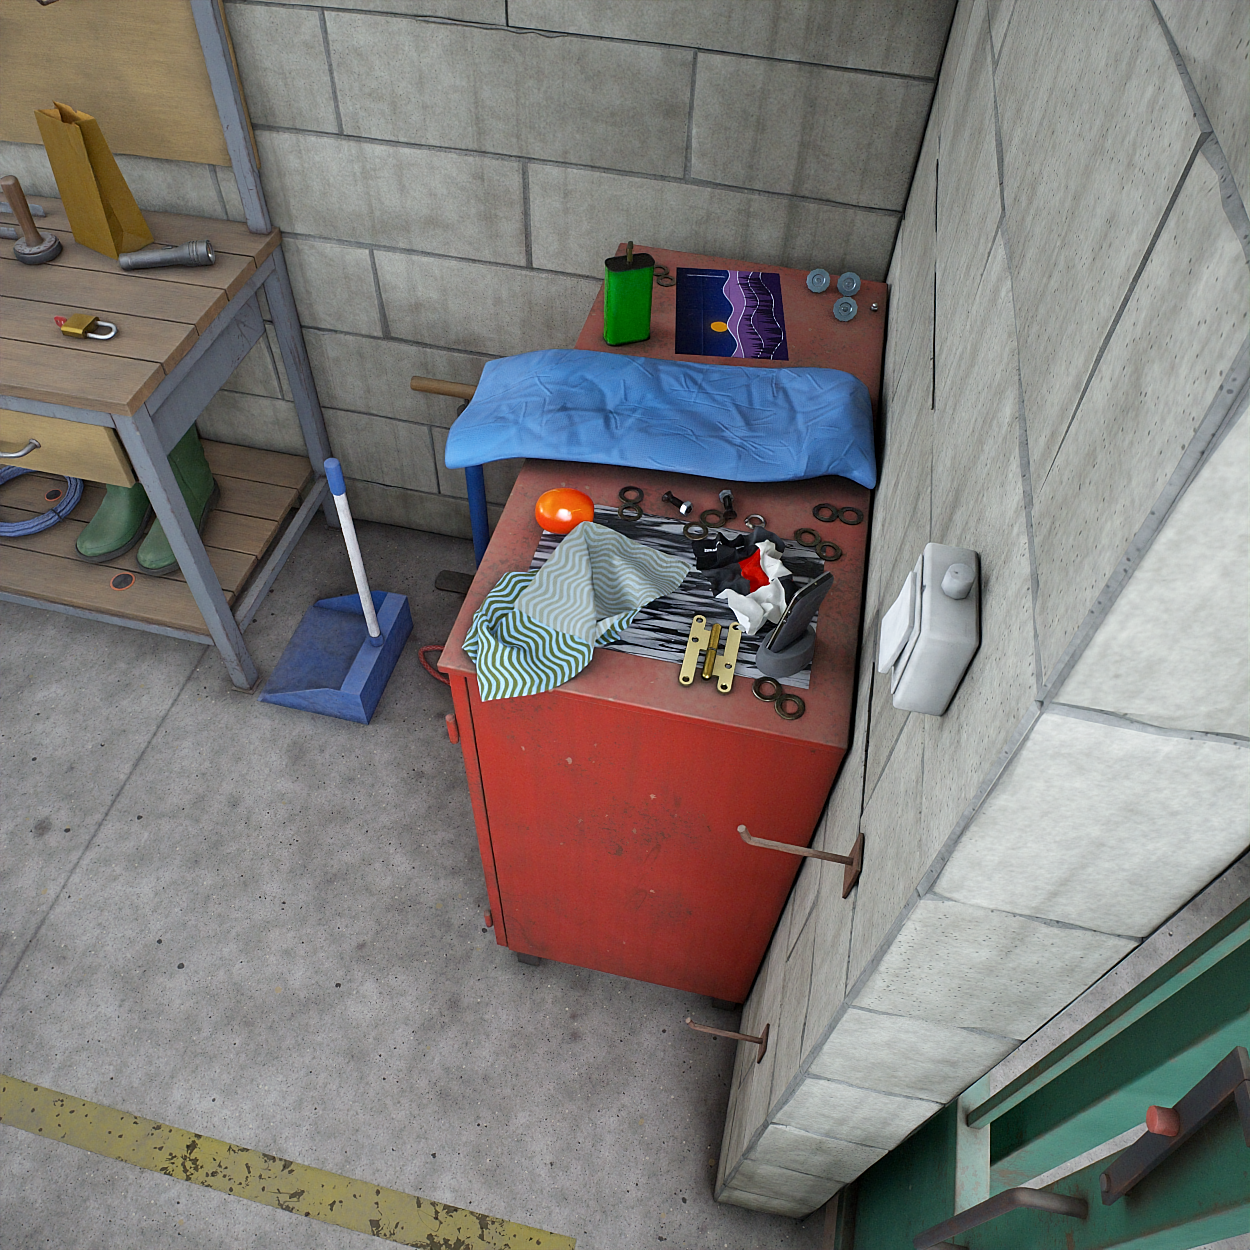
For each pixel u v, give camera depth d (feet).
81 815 6.363
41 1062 5.381
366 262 6.206
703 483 4.163
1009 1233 2.720
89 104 5.665
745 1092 4.591
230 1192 5.019
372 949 5.886
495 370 4.616
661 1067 5.517
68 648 7.217
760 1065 4.186
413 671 7.202
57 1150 5.101
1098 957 2.064
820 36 4.644
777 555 3.885
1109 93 1.694
